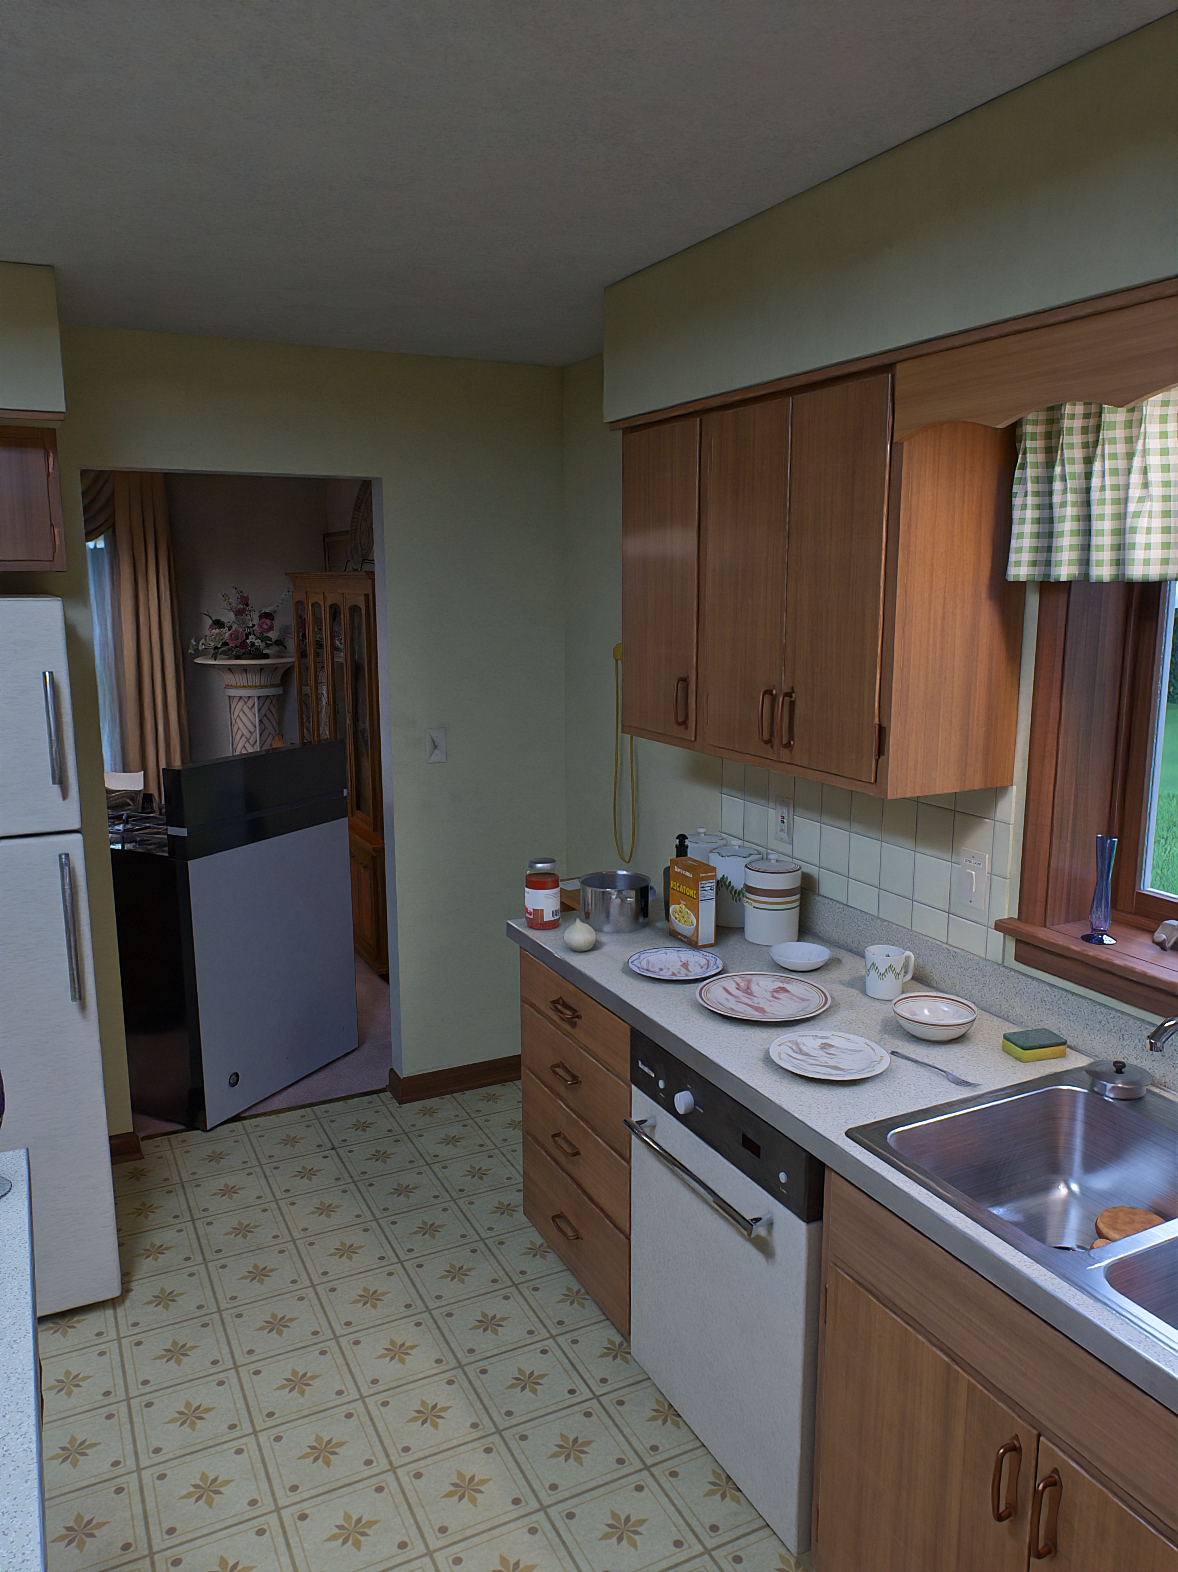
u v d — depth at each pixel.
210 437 3.335
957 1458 1.601
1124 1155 1.869
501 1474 2.306
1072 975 2.103
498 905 3.997
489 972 4.024
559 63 1.548
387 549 3.620
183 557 6.336
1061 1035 2.129
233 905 3.724
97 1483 2.284
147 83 1.609
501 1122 3.798
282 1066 3.991
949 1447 1.614
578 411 3.708
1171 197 1.428
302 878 4.008
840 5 1.392
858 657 2.092
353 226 2.264
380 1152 3.600
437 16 1.418
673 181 2.009
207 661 6.038
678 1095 2.142
